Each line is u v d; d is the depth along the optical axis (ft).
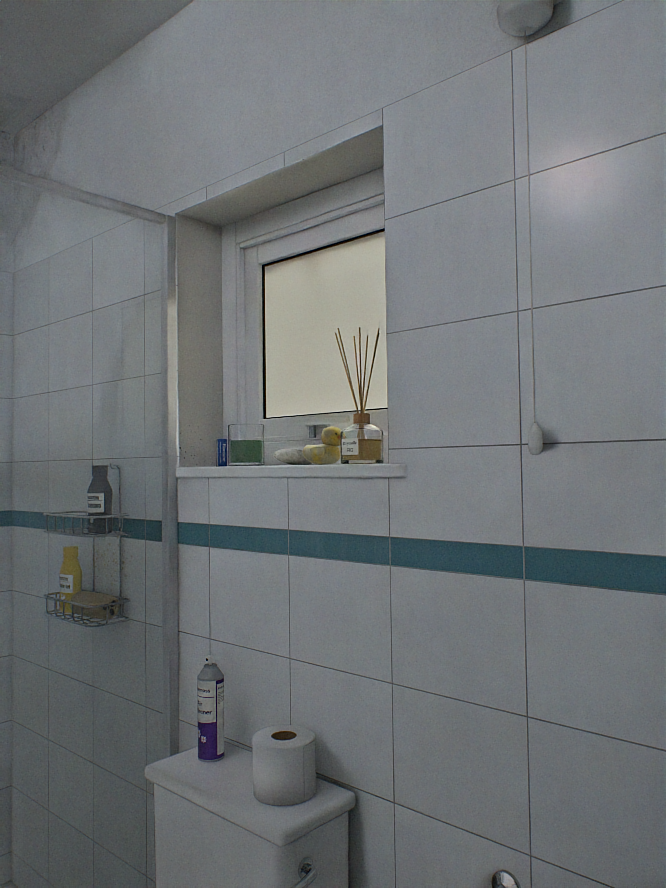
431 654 3.814
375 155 4.514
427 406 3.860
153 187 5.722
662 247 3.051
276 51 4.759
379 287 4.847
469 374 3.686
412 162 3.957
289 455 4.872
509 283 3.540
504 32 3.509
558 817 3.320
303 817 3.822
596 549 3.221
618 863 3.131
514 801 3.472
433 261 3.850
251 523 4.817
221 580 5.022
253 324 5.620
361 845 4.118
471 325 3.683
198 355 5.598
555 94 3.393
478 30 3.708
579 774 3.256
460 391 3.721
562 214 3.358
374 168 4.710
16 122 7.242
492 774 3.556
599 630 3.205
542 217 3.427
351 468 4.195
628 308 3.143
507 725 3.505
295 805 3.951
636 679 3.093
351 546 4.210
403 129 4.003
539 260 3.433
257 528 4.775
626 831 3.110
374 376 4.863
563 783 3.306
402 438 3.970
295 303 5.397
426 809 3.819
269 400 5.575
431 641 3.816
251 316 5.638
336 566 4.288
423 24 3.947
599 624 3.206
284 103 4.698
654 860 3.029
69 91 6.664
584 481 3.264
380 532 4.064
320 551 4.379
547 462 3.387
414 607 3.895
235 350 5.657
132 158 5.940
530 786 3.417
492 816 3.552
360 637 4.151
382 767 4.025
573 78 3.333
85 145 6.479
